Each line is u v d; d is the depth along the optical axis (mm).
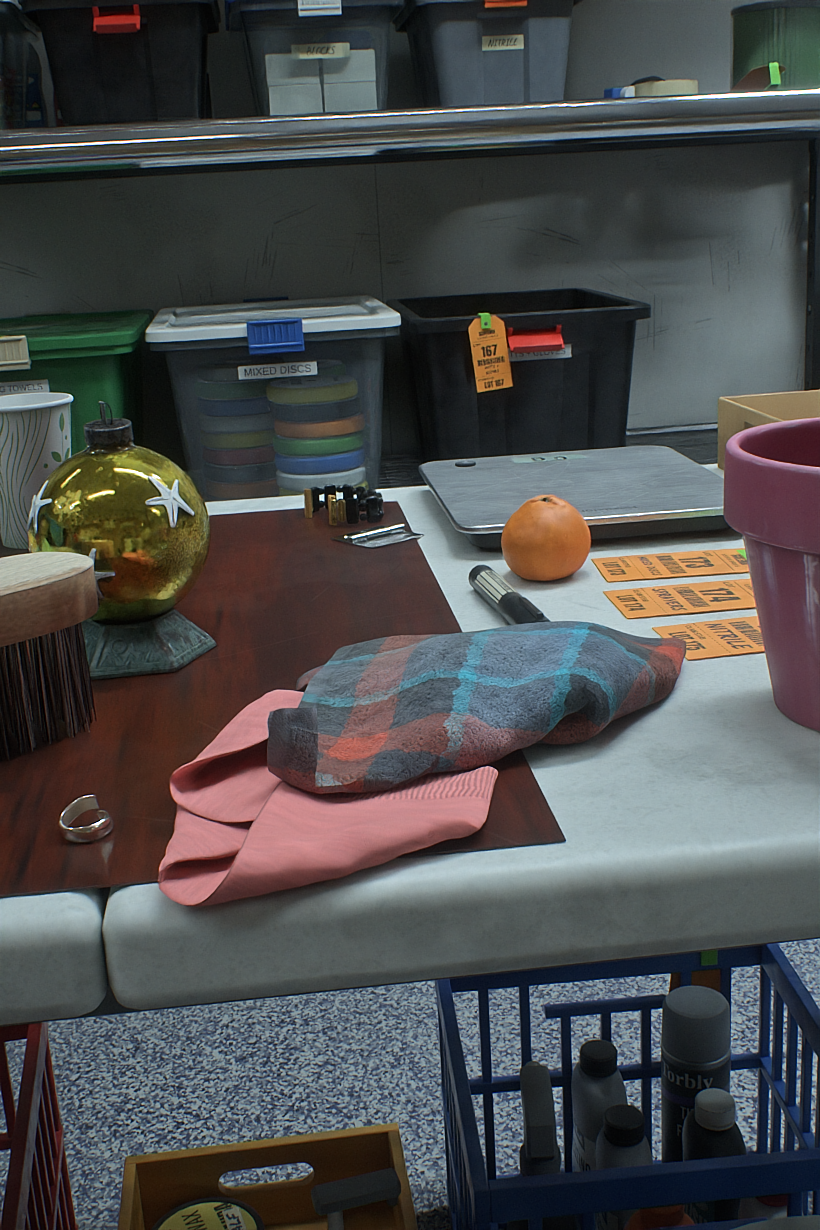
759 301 2967
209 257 2820
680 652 714
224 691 730
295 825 540
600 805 574
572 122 2214
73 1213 1370
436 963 526
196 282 2831
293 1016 1772
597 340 2361
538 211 2866
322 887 521
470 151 2754
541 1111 1120
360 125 2184
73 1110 1609
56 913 512
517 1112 1562
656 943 535
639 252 2911
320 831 540
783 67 2269
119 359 2304
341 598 889
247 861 504
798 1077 1594
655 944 535
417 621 832
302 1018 1766
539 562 887
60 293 2808
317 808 565
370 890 520
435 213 2845
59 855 553
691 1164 1046
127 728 685
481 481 1112
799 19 2487
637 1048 1665
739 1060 1390
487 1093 1378
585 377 2388
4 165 2141
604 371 2382
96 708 716
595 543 996
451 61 2344
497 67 2361
